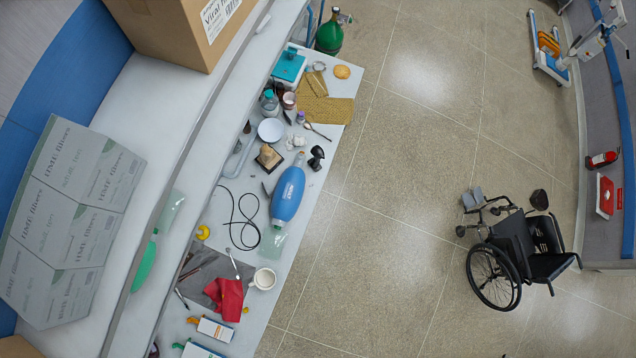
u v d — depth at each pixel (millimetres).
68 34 413
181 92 587
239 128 883
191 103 581
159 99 584
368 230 2113
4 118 351
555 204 2155
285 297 2011
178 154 558
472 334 1928
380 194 2170
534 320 1927
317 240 2098
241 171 1273
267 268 1116
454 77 2412
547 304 1953
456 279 2028
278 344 1937
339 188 2179
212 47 548
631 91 1551
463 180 2198
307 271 2051
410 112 2320
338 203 2155
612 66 1808
